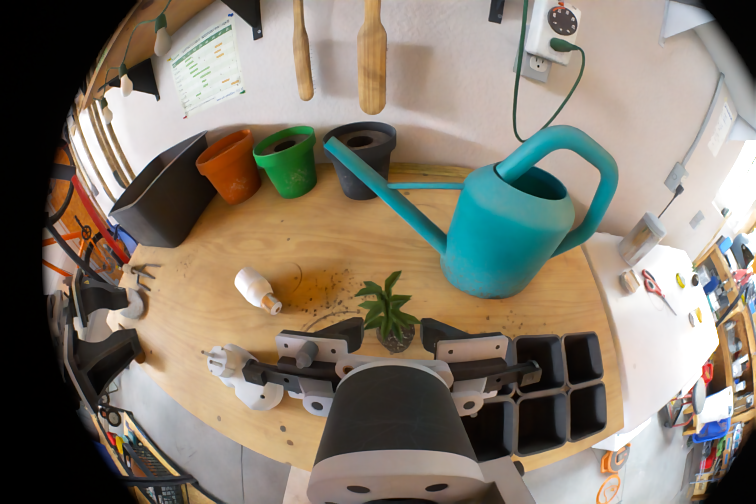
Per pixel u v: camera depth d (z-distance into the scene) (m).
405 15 0.218
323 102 0.354
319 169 0.457
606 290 0.363
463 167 0.491
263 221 0.351
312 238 0.333
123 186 0.287
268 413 0.172
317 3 0.174
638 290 0.365
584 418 0.162
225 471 0.425
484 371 0.106
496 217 0.186
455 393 0.088
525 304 0.287
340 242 0.332
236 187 0.347
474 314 0.276
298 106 0.352
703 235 0.536
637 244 0.374
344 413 0.055
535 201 0.173
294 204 0.381
